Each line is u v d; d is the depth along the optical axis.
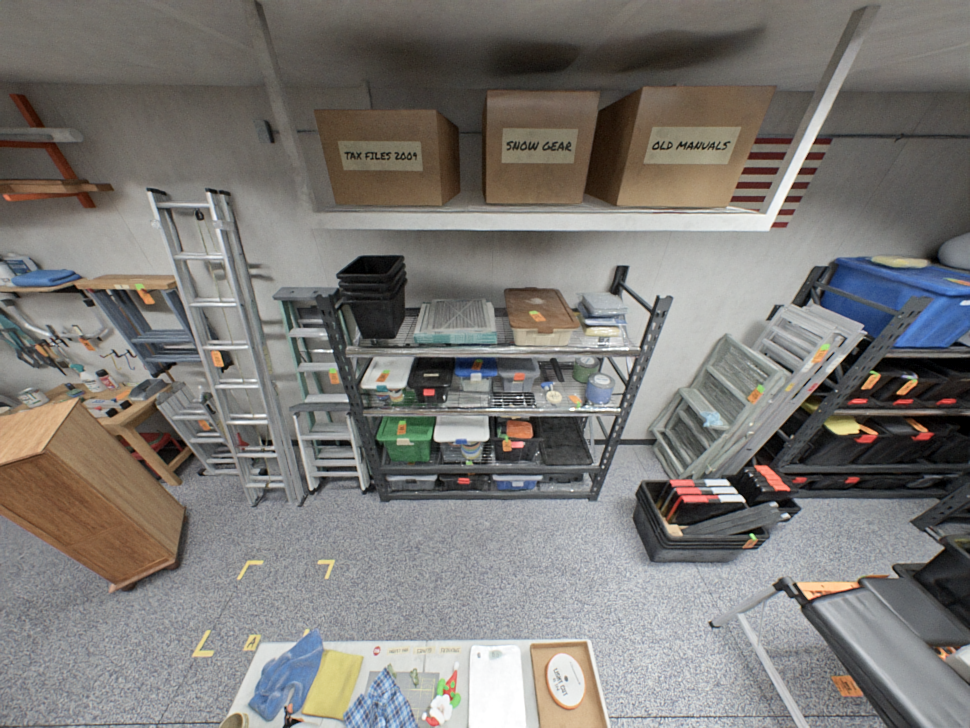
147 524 2.028
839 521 2.546
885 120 1.711
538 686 1.232
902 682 1.155
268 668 1.241
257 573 2.199
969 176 1.867
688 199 1.105
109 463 1.894
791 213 1.970
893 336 1.765
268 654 1.310
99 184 1.754
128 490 1.969
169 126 1.699
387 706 1.163
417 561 2.270
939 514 2.404
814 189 1.898
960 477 2.675
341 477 2.866
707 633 1.935
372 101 1.645
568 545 2.371
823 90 0.843
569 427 2.781
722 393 2.405
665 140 1.015
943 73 1.311
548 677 1.233
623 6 0.757
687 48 1.033
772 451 2.552
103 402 2.406
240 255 1.984
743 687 1.738
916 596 1.453
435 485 2.801
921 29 0.882
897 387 2.043
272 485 2.497
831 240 2.070
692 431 2.673
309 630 1.935
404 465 2.449
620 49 1.045
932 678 1.165
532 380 2.147
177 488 2.762
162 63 1.243
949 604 1.435
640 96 0.961
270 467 2.955
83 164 1.795
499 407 2.086
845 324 1.919
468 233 2.024
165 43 1.027
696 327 2.436
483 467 2.428
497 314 2.282
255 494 2.633
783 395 2.104
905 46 1.010
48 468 1.575
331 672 1.254
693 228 1.032
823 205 1.949
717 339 2.500
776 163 1.817
